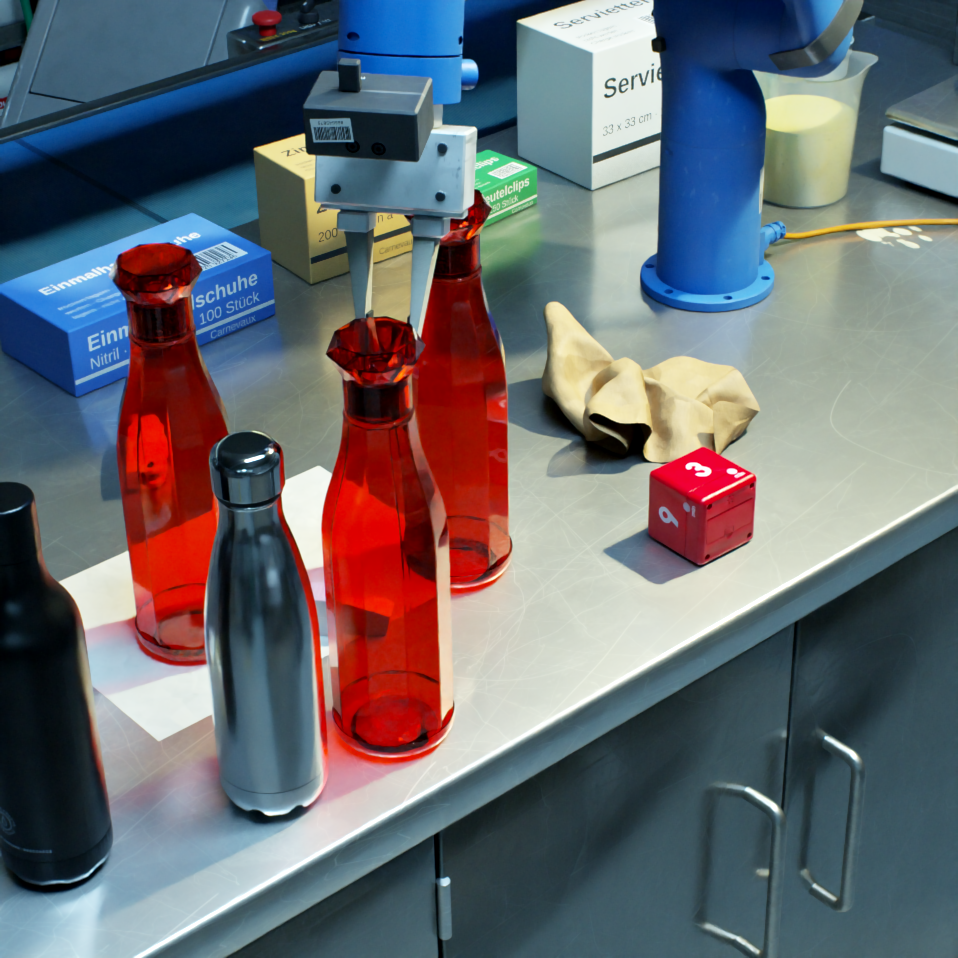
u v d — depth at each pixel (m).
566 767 1.506
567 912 1.580
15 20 4.336
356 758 1.432
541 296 2.000
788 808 1.738
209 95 2.545
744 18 1.820
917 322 1.944
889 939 1.957
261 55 2.638
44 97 2.949
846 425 1.790
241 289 1.935
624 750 1.546
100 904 1.317
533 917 1.553
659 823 1.617
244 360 1.904
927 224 2.112
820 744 1.732
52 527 1.678
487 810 1.464
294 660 1.314
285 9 4.992
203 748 1.443
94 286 1.889
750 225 1.953
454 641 1.542
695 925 1.713
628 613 1.567
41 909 1.314
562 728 1.471
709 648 1.553
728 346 1.911
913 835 1.906
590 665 1.515
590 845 1.566
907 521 1.671
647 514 1.680
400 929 1.451
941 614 1.781
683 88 1.879
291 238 2.028
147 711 1.478
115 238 2.215
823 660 1.683
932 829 1.927
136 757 1.436
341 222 1.311
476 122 2.461
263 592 1.287
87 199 2.299
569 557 1.631
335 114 1.201
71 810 1.295
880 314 1.958
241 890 1.325
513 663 1.518
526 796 1.488
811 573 1.609
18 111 2.960
